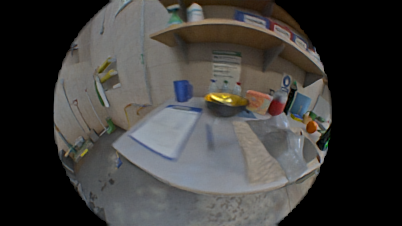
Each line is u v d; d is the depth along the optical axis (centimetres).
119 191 41.3
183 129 27.3
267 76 37.8
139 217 23.0
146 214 29.1
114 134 134.2
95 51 51.4
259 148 16.9
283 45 12.1
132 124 122.7
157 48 47.6
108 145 102.3
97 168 52.0
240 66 41.8
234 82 49.1
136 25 33.7
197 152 19.4
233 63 42.3
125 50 50.8
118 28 32.5
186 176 13.7
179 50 46.3
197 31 25.1
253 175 11.0
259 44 24.0
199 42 39.5
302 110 22.1
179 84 45.1
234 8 16.9
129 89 79.0
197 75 54.2
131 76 68.0
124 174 65.0
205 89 58.6
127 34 39.3
